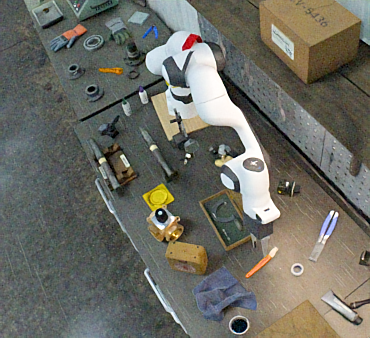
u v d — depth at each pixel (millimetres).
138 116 2007
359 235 1432
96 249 2399
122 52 2430
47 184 2791
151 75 2262
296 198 1591
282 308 1272
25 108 3370
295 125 1578
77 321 2050
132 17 2637
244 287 1349
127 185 1725
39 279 2256
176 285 1380
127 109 1988
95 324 2035
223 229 1514
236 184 1298
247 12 1230
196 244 1496
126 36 2496
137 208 1638
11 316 2068
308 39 936
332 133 899
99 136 1939
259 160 1291
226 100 1355
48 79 3606
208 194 1655
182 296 1346
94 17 2723
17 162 2956
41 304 2131
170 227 1491
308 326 1201
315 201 1569
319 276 1340
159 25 2575
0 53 3971
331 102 947
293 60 1010
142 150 1855
